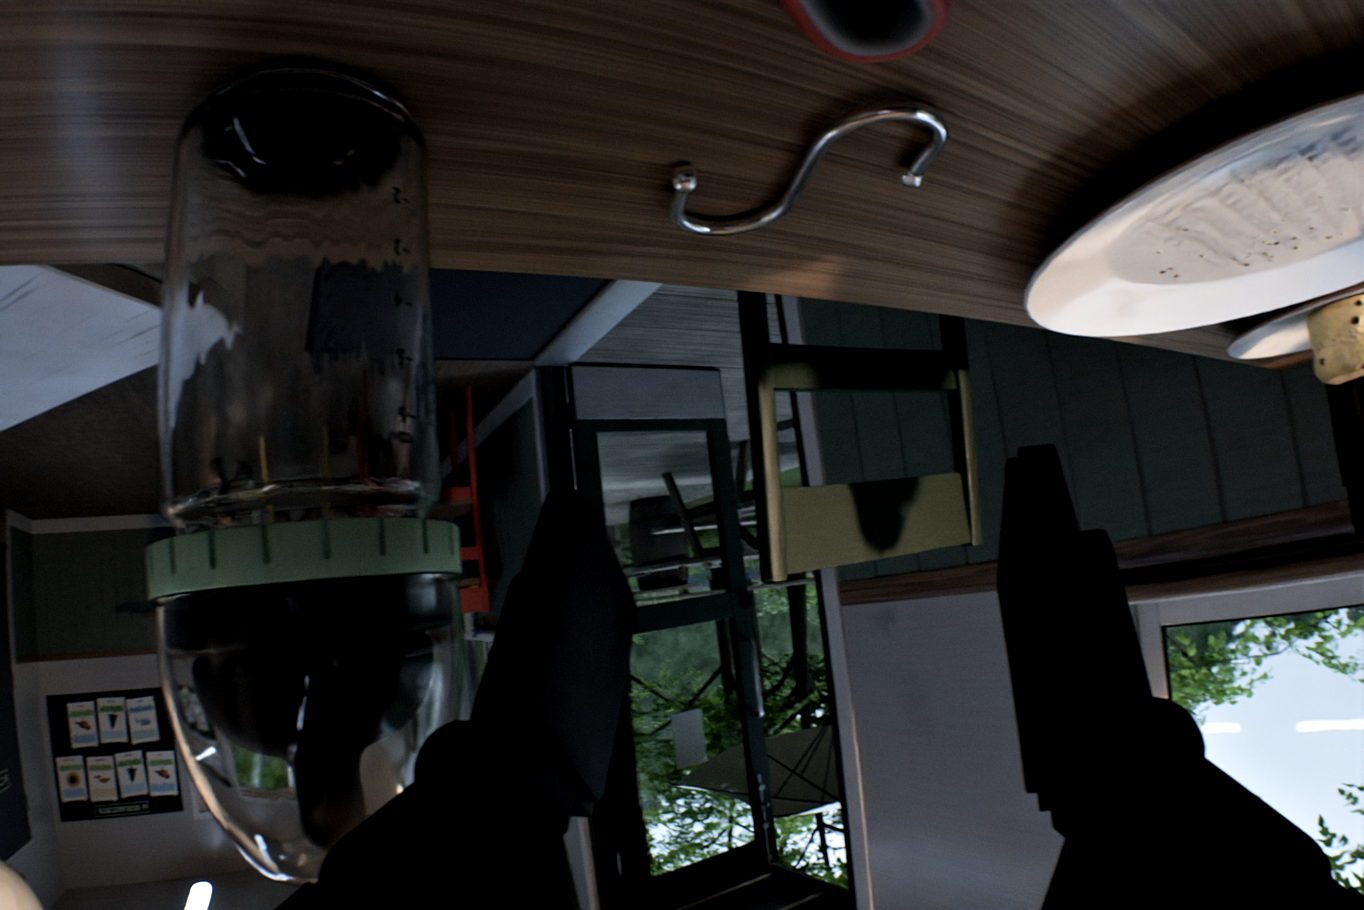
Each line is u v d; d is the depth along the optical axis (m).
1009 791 1.129
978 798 1.185
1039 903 1.062
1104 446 0.979
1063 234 0.290
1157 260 0.308
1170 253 0.300
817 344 1.527
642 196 0.226
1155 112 0.198
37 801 3.782
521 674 0.099
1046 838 1.060
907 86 0.183
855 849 1.450
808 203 0.245
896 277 0.322
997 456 1.149
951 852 1.234
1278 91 0.182
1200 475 0.852
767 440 0.846
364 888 0.090
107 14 0.109
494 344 2.666
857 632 1.454
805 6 0.134
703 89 0.177
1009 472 0.105
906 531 0.950
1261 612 0.847
